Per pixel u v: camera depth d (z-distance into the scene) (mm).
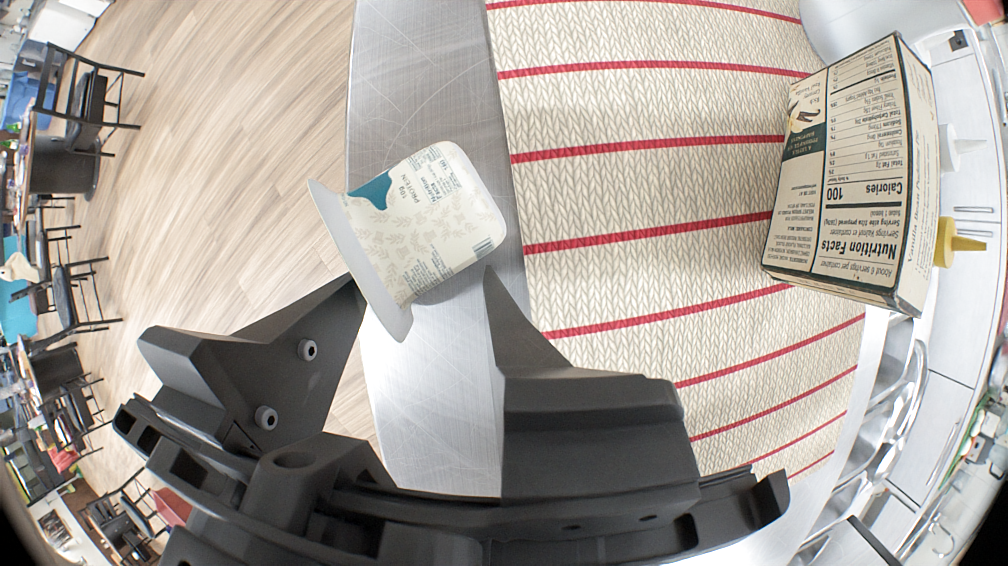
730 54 137
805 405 148
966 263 433
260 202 1206
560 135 147
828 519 216
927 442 460
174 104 1210
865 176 77
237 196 1213
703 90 140
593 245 149
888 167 64
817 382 146
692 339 150
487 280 111
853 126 83
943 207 576
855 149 82
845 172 88
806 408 148
